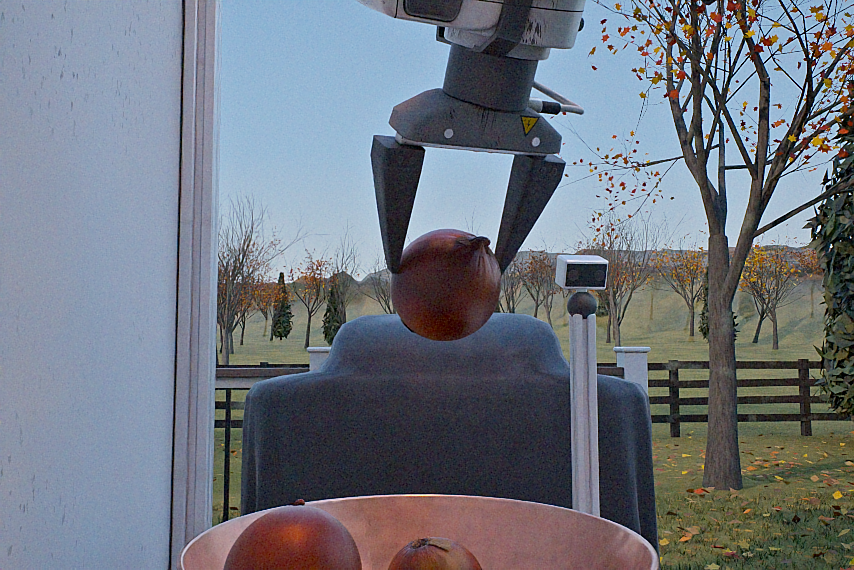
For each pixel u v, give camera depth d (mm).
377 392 2372
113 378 536
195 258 691
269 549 388
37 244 405
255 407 2433
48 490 415
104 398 516
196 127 701
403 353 2405
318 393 2386
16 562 384
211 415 693
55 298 424
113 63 530
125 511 556
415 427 2349
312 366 3069
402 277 473
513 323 2475
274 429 2392
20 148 389
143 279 591
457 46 427
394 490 2334
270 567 382
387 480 2338
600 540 536
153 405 610
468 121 431
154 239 615
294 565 382
